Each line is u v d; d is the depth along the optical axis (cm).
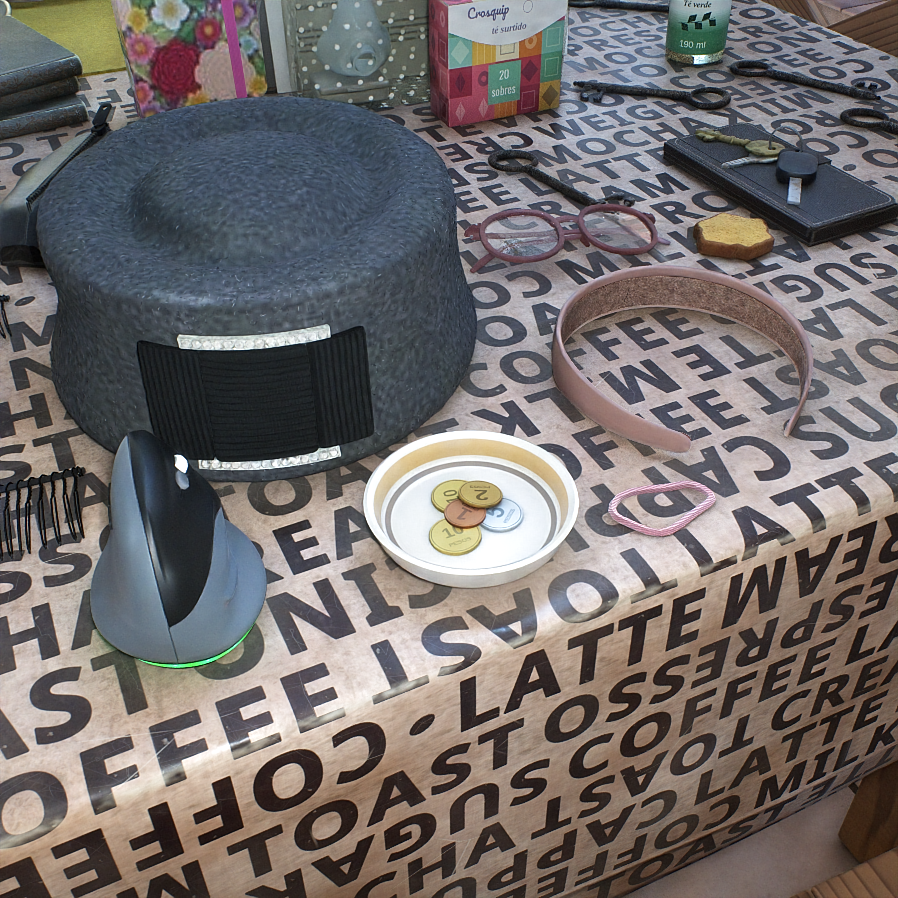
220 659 42.7
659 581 46.0
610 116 87.1
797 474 51.1
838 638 55.9
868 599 54.7
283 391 47.7
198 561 40.7
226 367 46.8
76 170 56.2
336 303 47.2
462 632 43.7
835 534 49.6
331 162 55.3
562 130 84.9
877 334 61.0
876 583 53.9
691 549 47.2
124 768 38.7
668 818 60.2
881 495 50.2
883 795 108.9
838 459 52.0
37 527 49.2
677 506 49.5
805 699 58.8
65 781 38.3
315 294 46.5
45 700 41.3
